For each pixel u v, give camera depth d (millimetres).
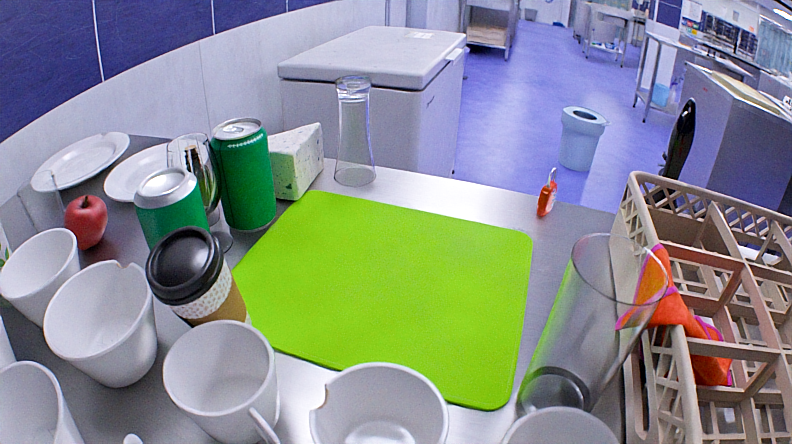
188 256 269
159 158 618
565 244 477
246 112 1401
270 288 398
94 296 320
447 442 281
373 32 1827
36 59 545
